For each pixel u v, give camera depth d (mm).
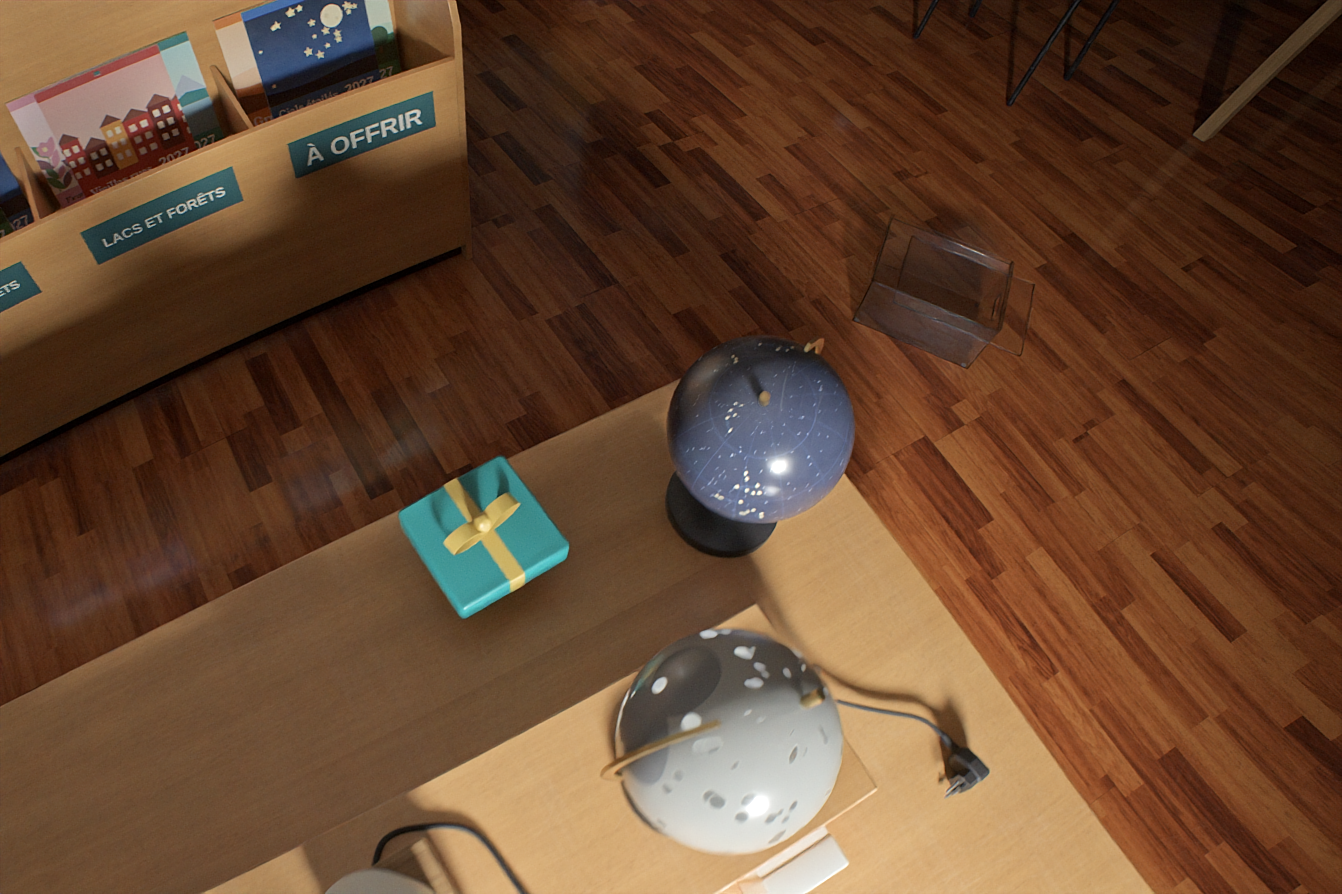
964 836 803
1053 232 2207
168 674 931
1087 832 793
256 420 2041
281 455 1993
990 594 1742
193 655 939
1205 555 1748
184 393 2092
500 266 2214
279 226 1825
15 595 1875
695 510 958
